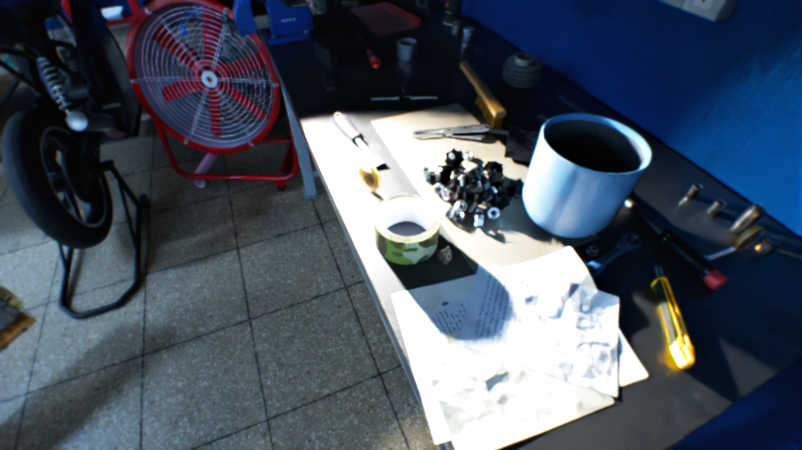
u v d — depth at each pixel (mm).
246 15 1130
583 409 442
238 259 1648
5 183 2004
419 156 779
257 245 1704
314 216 1832
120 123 1950
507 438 420
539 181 568
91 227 1505
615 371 472
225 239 1728
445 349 492
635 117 890
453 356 485
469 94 970
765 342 499
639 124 886
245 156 2165
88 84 1708
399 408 1227
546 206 575
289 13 1172
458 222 650
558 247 612
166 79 1761
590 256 604
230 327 1423
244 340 1387
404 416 1210
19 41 1309
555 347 493
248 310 1474
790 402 730
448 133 820
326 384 1279
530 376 468
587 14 927
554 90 991
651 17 783
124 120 1954
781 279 572
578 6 945
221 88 1648
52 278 1568
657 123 843
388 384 1281
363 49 1168
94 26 1826
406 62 1103
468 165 759
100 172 1593
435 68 1076
